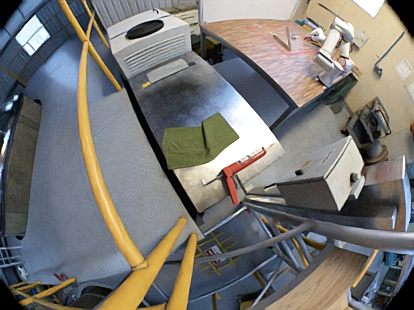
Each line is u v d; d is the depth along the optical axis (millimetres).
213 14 929
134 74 876
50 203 665
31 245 474
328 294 103
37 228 568
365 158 1445
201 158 697
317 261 236
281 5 924
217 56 1701
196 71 867
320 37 760
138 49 704
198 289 1096
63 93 992
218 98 799
